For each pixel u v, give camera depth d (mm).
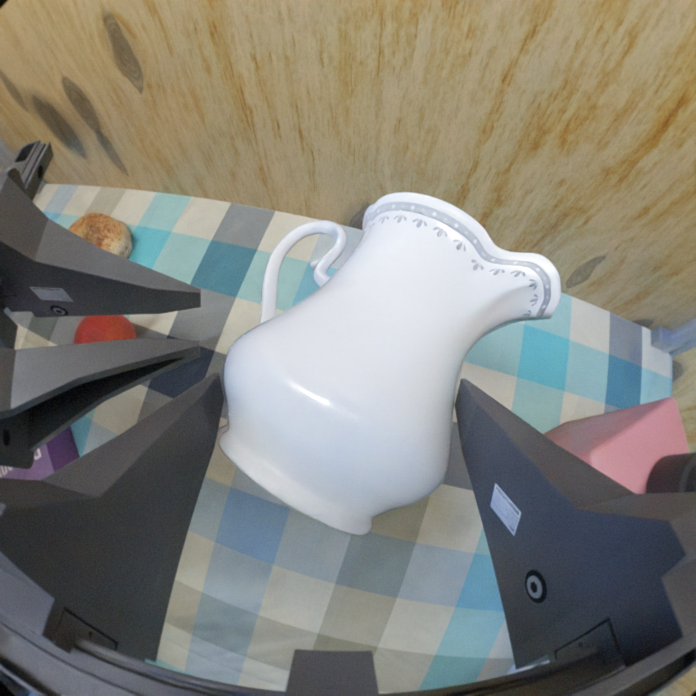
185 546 235
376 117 191
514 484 71
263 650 210
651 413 144
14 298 93
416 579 232
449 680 201
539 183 197
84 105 205
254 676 201
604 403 271
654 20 66
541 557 58
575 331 290
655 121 115
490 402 90
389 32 132
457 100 162
